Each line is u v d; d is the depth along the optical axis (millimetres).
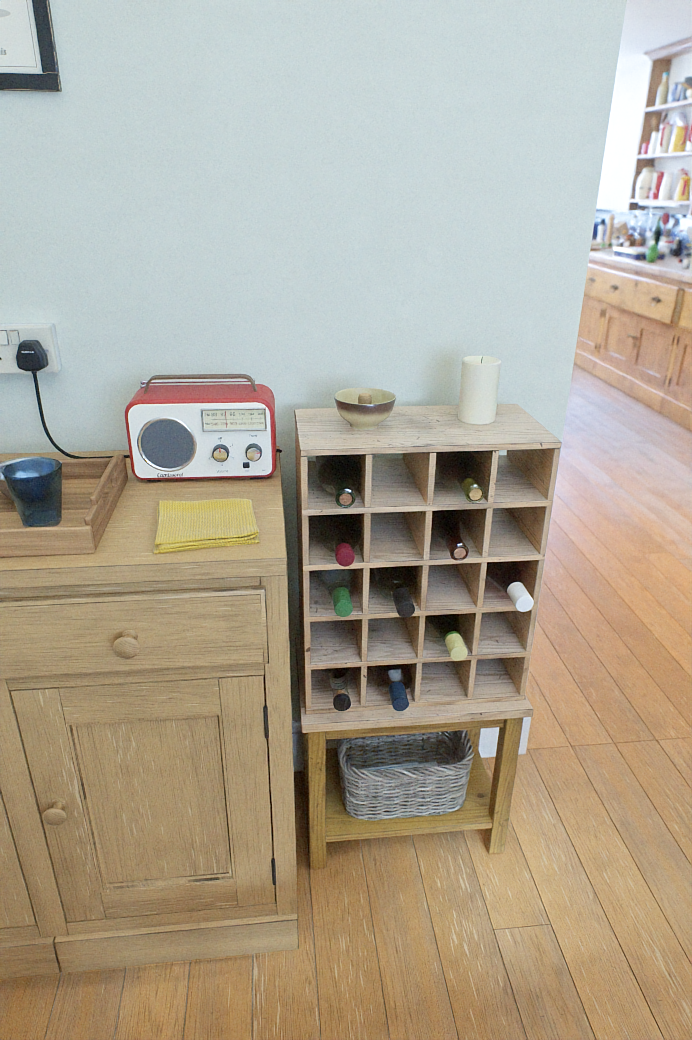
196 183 1211
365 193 1246
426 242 1292
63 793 1155
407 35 1152
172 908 1299
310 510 1179
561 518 3158
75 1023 1246
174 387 1233
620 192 6278
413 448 1151
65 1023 1246
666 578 2679
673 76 5409
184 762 1167
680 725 1947
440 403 1427
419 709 1380
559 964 1347
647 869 1536
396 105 1193
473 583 1313
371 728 1388
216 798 1208
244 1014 1262
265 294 1301
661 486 3503
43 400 1340
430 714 1367
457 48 1167
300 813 1666
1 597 991
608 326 5327
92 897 1264
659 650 2262
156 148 1182
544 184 1271
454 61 1174
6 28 1085
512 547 1288
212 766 1177
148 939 1309
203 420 1173
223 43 1130
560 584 2633
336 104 1183
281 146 1201
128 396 1354
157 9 1102
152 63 1131
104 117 1156
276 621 1056
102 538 1033
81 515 1088
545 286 1349
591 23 1172
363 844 1589
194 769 1175
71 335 1295
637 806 1692
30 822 1173
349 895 1474
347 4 1125
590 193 1286
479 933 1401
